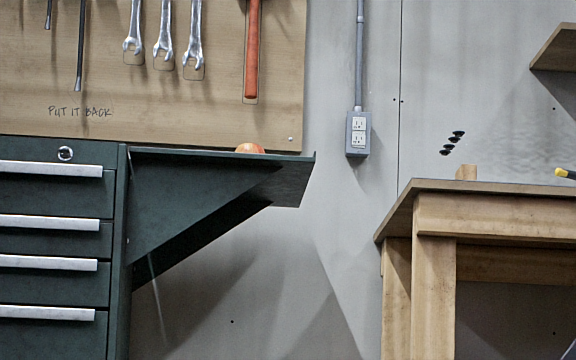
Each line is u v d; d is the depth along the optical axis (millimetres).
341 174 3089
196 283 3017
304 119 3096
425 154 3119
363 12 3125
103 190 2515
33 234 2489
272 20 3097
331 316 3043
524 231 2569
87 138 3011
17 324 2464
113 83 3034
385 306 2981
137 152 2565
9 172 2498
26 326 2465
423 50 3151
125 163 2530
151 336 2990
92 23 3046
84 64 3032
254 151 2727
